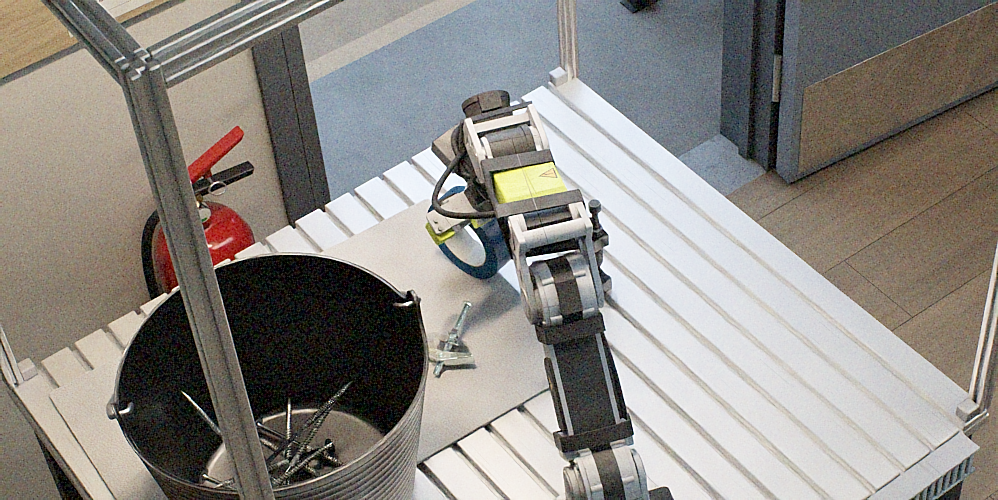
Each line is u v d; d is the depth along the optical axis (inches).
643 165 95.26
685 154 141.29
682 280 89.66
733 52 135.28
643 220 92.07
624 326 87.20
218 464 82.63
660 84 147.25
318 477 70.76
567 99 98.95
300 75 104.03
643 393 84.25
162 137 42.41
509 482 81.23
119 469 83.05
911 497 79.34
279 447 81.34
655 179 94.08
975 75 141.03
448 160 83.65
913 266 131.51
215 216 101.27
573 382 73.57
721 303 87.80
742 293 88.16
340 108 147.91
